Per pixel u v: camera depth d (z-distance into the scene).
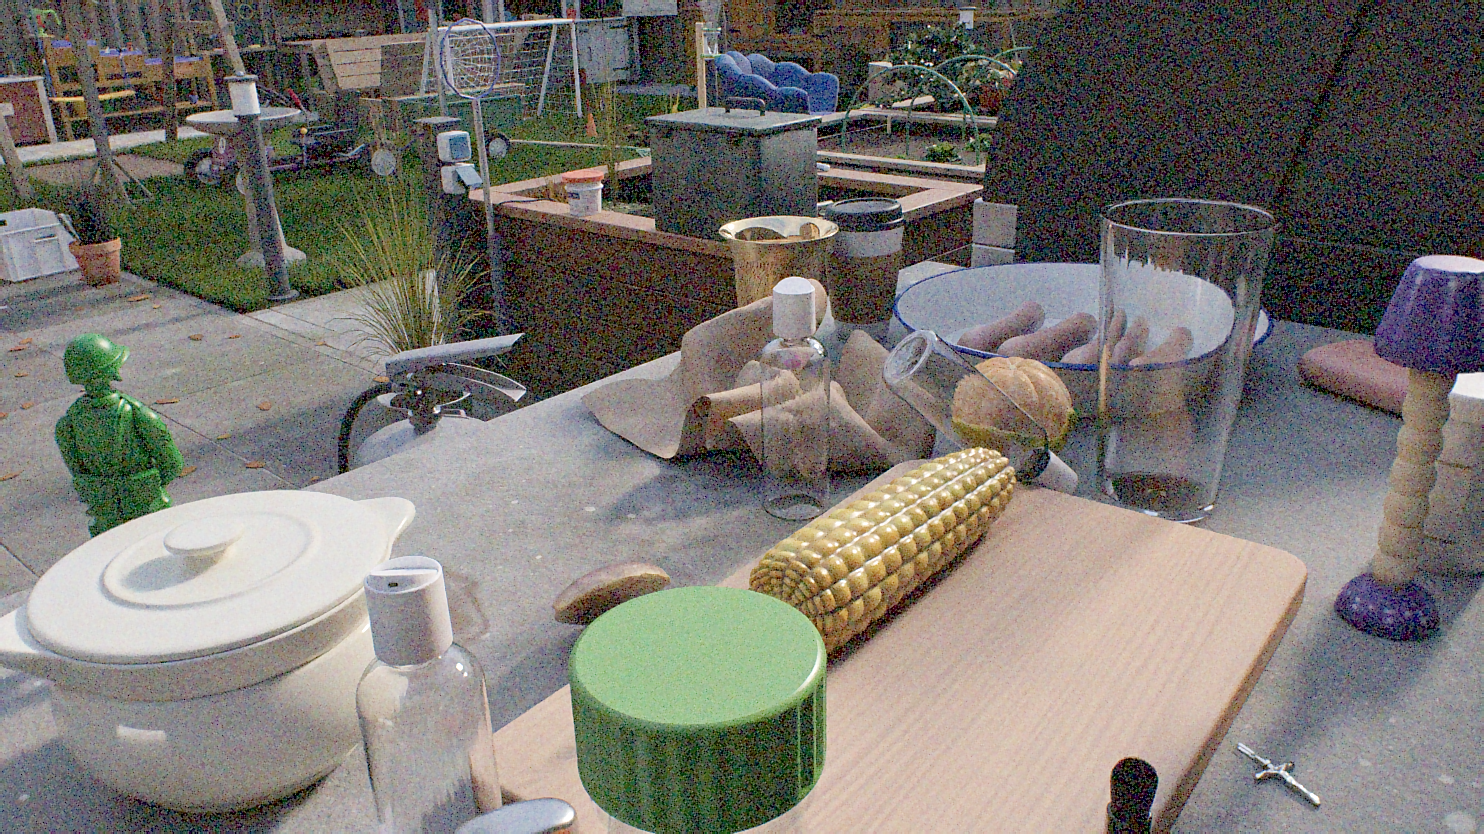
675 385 0.808
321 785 0.435
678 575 0.576
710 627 0.163
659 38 12.188
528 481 0.687
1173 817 0.397
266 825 0.415
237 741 0.391
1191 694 0.442
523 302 3.511
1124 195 1.006
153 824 0.418
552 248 3.333
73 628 0.387
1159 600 0.506
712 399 0.666
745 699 0.147
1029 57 1.028
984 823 0.380
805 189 2.866
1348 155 0.892
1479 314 0.448
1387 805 0.407
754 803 0.148
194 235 5.535
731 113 2.937
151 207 6.251
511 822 0.324
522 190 3.644
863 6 9.151
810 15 10.649
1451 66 0.829
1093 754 0.411
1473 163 0.837
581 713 0.150
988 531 0.571
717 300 2.933
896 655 0.473
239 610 0.394
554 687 0.489
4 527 2.723
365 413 3.364
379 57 9.800
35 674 0.389
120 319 4.367
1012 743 0.418
